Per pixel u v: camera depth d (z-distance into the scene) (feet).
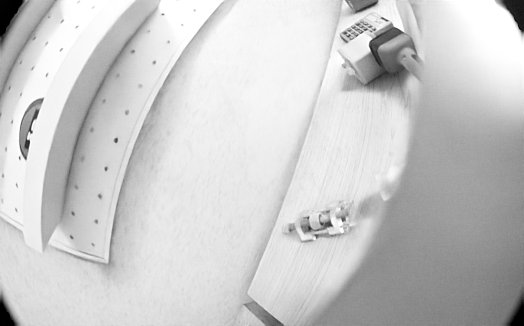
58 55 0.323
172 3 0.609
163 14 0.613
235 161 1.135
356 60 0.950
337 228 0.896
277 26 1.150
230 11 0.900
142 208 0.813
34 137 0.207
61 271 0.464
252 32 1.035
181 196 0.949
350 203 0.900
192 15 0.699
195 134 0.949
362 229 0.876
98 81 0.467
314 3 1.374
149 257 0.851
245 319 1.258
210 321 1.176
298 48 1.321
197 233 1.037
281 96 1.285
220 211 1.119
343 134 1.143
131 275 0.776
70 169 0.491
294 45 1.288
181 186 0.942
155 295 0.875
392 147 0.883
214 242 1.121
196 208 1.015
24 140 0.211
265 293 1.135
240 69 1.043
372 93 1.057
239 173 1.167
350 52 0.993
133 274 0.785
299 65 1.355
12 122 0.210
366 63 0.960
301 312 0.908
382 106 0.985
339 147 1.138
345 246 0.908
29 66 0.207
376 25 1.069
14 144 0.237
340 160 1.106
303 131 1.490
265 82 1.177
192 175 0.974
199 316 1.103
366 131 1.030
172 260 0.946
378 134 0.966
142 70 0.635
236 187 1.168
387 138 0.918
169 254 0.931
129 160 0.745
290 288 1.030
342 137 1.143
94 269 0.622
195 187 0.995
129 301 0.754
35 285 0.280
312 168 1.237
